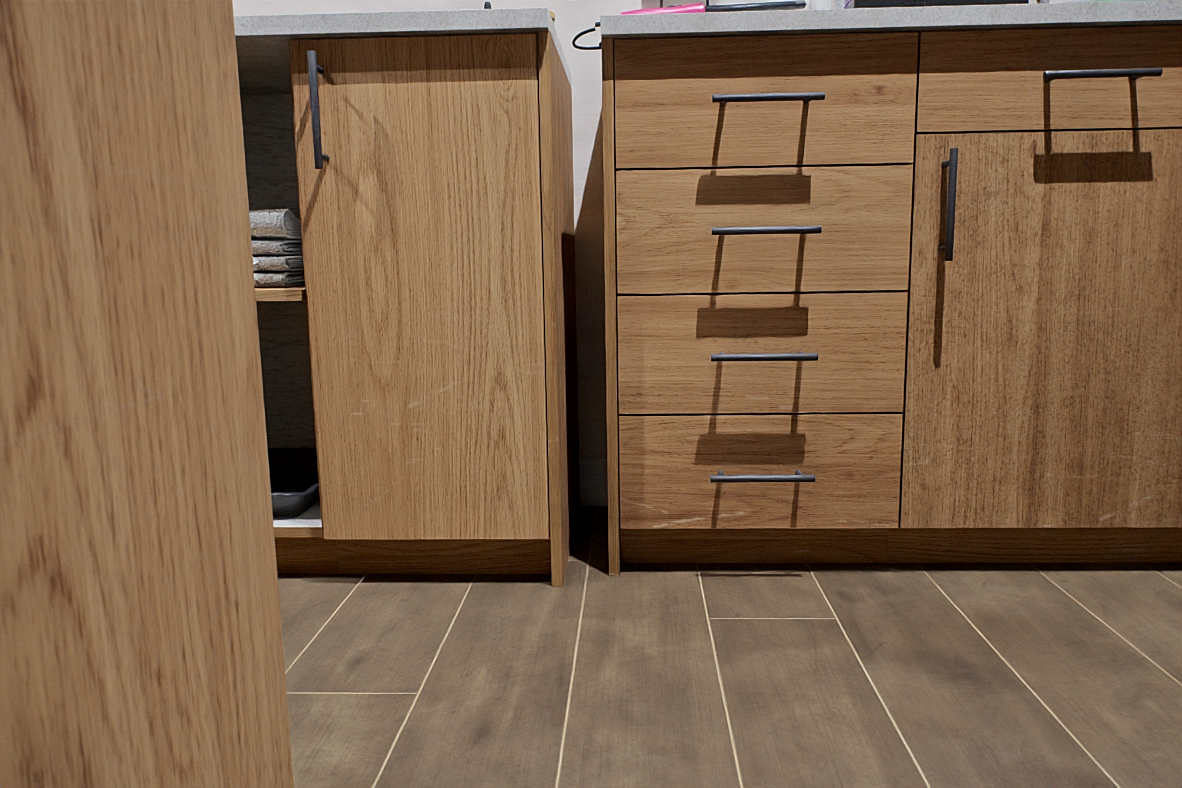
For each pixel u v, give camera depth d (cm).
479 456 142.8
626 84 137.5
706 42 136.1
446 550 152.0
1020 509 146.1
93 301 26.5
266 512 38.8
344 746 99.8
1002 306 140.8
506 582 148.4
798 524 147.9
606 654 121.5
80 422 25.8
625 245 141.6
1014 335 141.5
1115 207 137.7
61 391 25.0
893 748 97.7
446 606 138.8
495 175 135.5
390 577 151.5
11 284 23.0
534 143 134.5
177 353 31.3
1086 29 133.6
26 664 23.4
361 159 135.9
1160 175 136.6
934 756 96.1
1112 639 123.6
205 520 33.3
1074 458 144.3
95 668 26.4
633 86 137.5
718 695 109.9
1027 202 138.1
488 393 141.1
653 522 148.9
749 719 104.2
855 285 141.2
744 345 143.4
